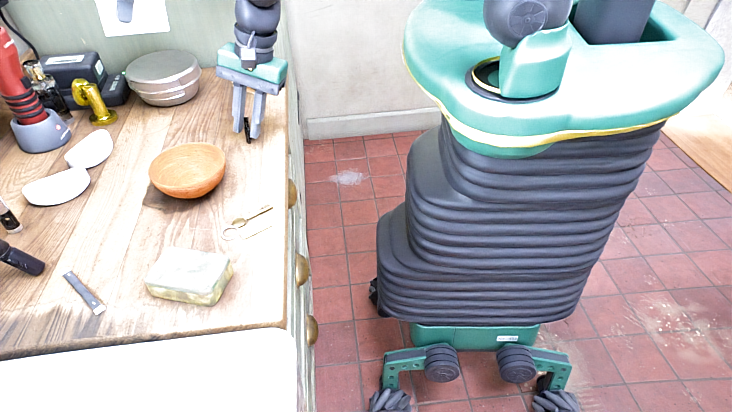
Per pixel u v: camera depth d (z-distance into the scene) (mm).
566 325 1635
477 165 874
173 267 644
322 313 1707
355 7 2115
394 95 2416
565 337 1601
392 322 1667
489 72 729
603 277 1778
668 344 1573
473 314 1209
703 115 2513
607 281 1764
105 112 981
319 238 1984
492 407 1439
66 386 608
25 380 590
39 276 687
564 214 956
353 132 2517
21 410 629
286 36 1931
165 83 972
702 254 1842
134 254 710
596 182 872
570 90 683
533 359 1259
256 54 787
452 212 970
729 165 2210
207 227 746
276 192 801
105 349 608
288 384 561
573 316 1660
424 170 1032
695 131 2415
